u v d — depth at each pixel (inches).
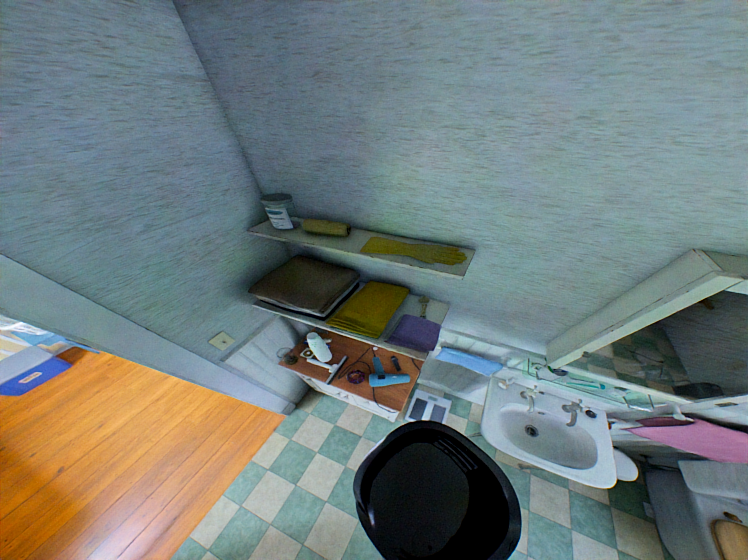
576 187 19.89
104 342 24.40
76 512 54.87
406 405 74.83
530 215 23.09
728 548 41.42
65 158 18.13
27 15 14.75
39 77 15.90
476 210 24.66
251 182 32.15
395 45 16.95
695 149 15.77
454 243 29.07
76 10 16.10
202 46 21.54
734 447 36.61
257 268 39.14
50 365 78.47
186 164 24.97
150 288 26.68
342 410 73.41
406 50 16.95
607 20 13.12
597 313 29.06
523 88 16.37
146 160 22.14
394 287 38.69
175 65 21.30
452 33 15.53
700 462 48.40
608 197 19.64
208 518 54.33
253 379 50.48
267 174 31.01
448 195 24.45
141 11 18.47
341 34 17.51
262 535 52.33
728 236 18.85
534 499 57.58
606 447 41.91
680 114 14.82
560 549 51.21
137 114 20.48
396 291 37.97
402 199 26.77
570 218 22.00
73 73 16.96
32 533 52.18
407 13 15.54
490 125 18.64
